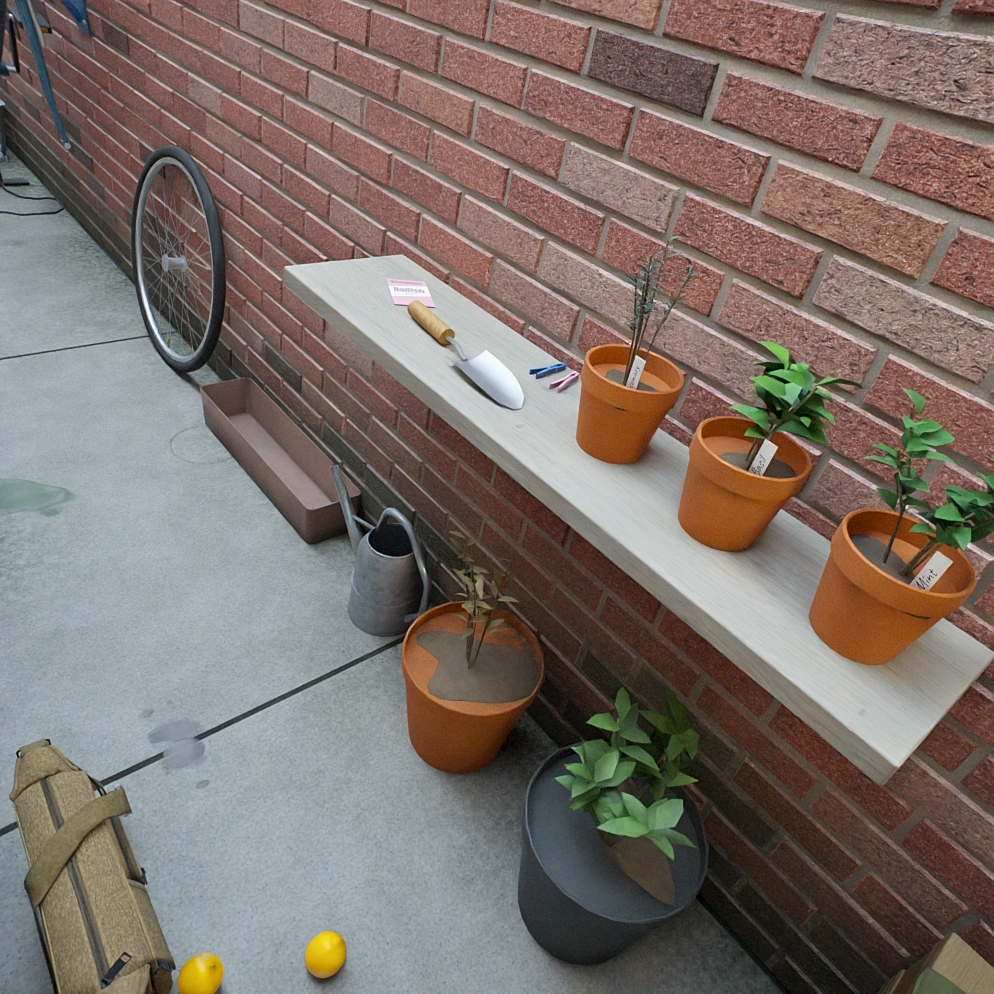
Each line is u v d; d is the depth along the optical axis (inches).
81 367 94.58
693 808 48.63
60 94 117.42
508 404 43.44
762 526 35.23
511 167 48.52
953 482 33.32
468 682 55.27
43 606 64.58
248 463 82.10
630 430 38.78
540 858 44.00
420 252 58.39
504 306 52.79
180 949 46.13
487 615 61.12
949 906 39.62
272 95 68.22
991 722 35.00
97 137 109.19
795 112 33.94
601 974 49.40
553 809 47.84
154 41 84.61
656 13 37.65
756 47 34.39
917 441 28.53
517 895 52.50
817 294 35.58
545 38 43.24
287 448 87.36
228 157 78.53
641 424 38.56
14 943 45.17
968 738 36.33
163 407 90.94
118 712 58.01
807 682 30.19
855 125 32.21
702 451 33.94
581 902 42.43
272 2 63.89
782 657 31.06
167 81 84.93
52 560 68.82
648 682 52.26
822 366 36.37
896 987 40.18
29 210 130.19
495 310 53.29
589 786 41.41
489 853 54.51
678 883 45.49
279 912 48.83
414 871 52.52
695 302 40.77
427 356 46.56
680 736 43.91
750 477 32.62
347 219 64.55
